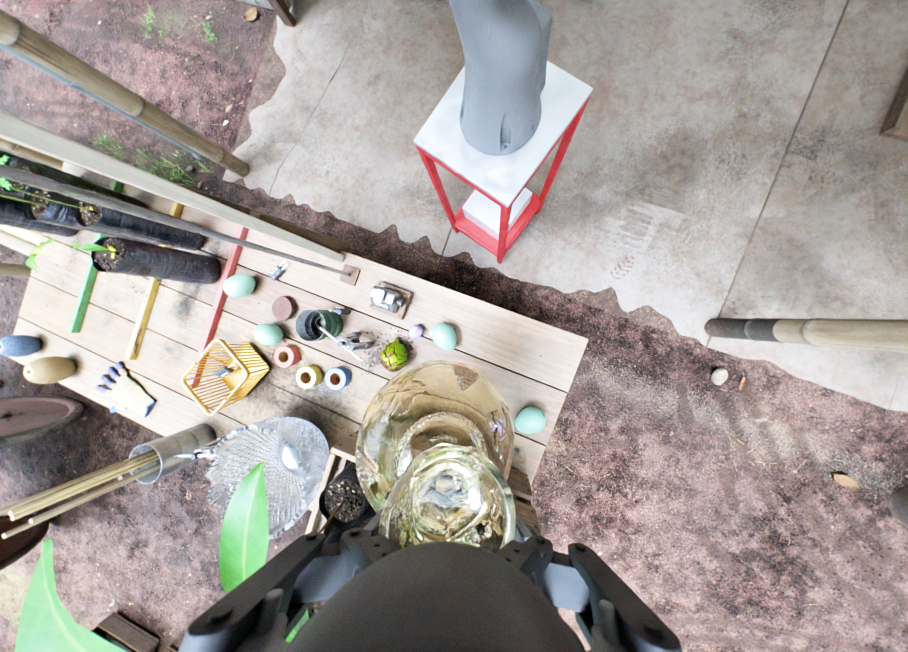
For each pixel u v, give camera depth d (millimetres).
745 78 1230
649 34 1284
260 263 660
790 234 1205
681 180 1263
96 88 972
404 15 1446
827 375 1184
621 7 1301
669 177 1270
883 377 1157
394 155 1451
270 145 1550
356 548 91
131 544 1667
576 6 1329
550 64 640
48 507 1759
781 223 1209
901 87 1142
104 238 503
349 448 457
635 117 1292
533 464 572
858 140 1172
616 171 1302
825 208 1187
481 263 1387
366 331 623
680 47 1266
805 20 1199
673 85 1270
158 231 585
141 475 557
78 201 550
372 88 1469
